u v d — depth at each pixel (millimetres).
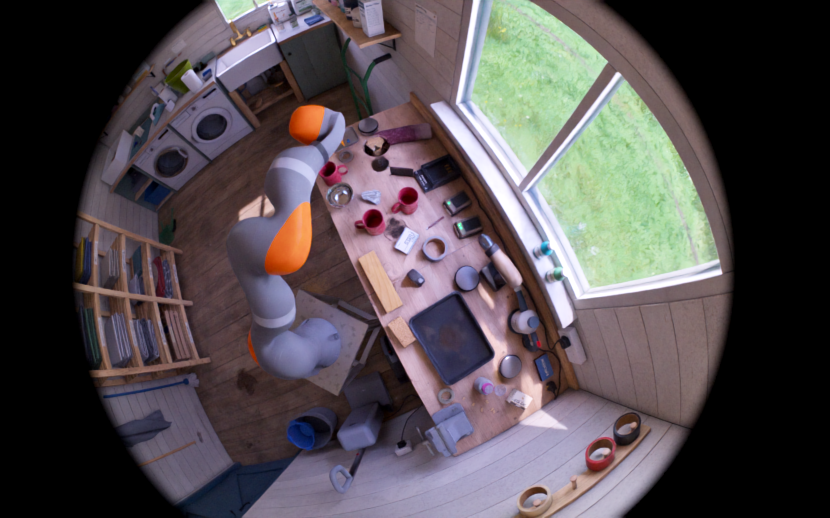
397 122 1188
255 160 2206
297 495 962
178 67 1162
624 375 562
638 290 447
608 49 222
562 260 762
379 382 1782
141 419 978
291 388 1857
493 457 798
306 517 730
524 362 989
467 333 1017
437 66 798
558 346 949
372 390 1771
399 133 1101
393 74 1225
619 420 471
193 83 1251
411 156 1151
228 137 2120
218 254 2063
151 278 1503
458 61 674
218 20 1085
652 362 425
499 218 1018
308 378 1146
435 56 761
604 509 258
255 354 736
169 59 1069
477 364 983
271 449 1760
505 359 956
